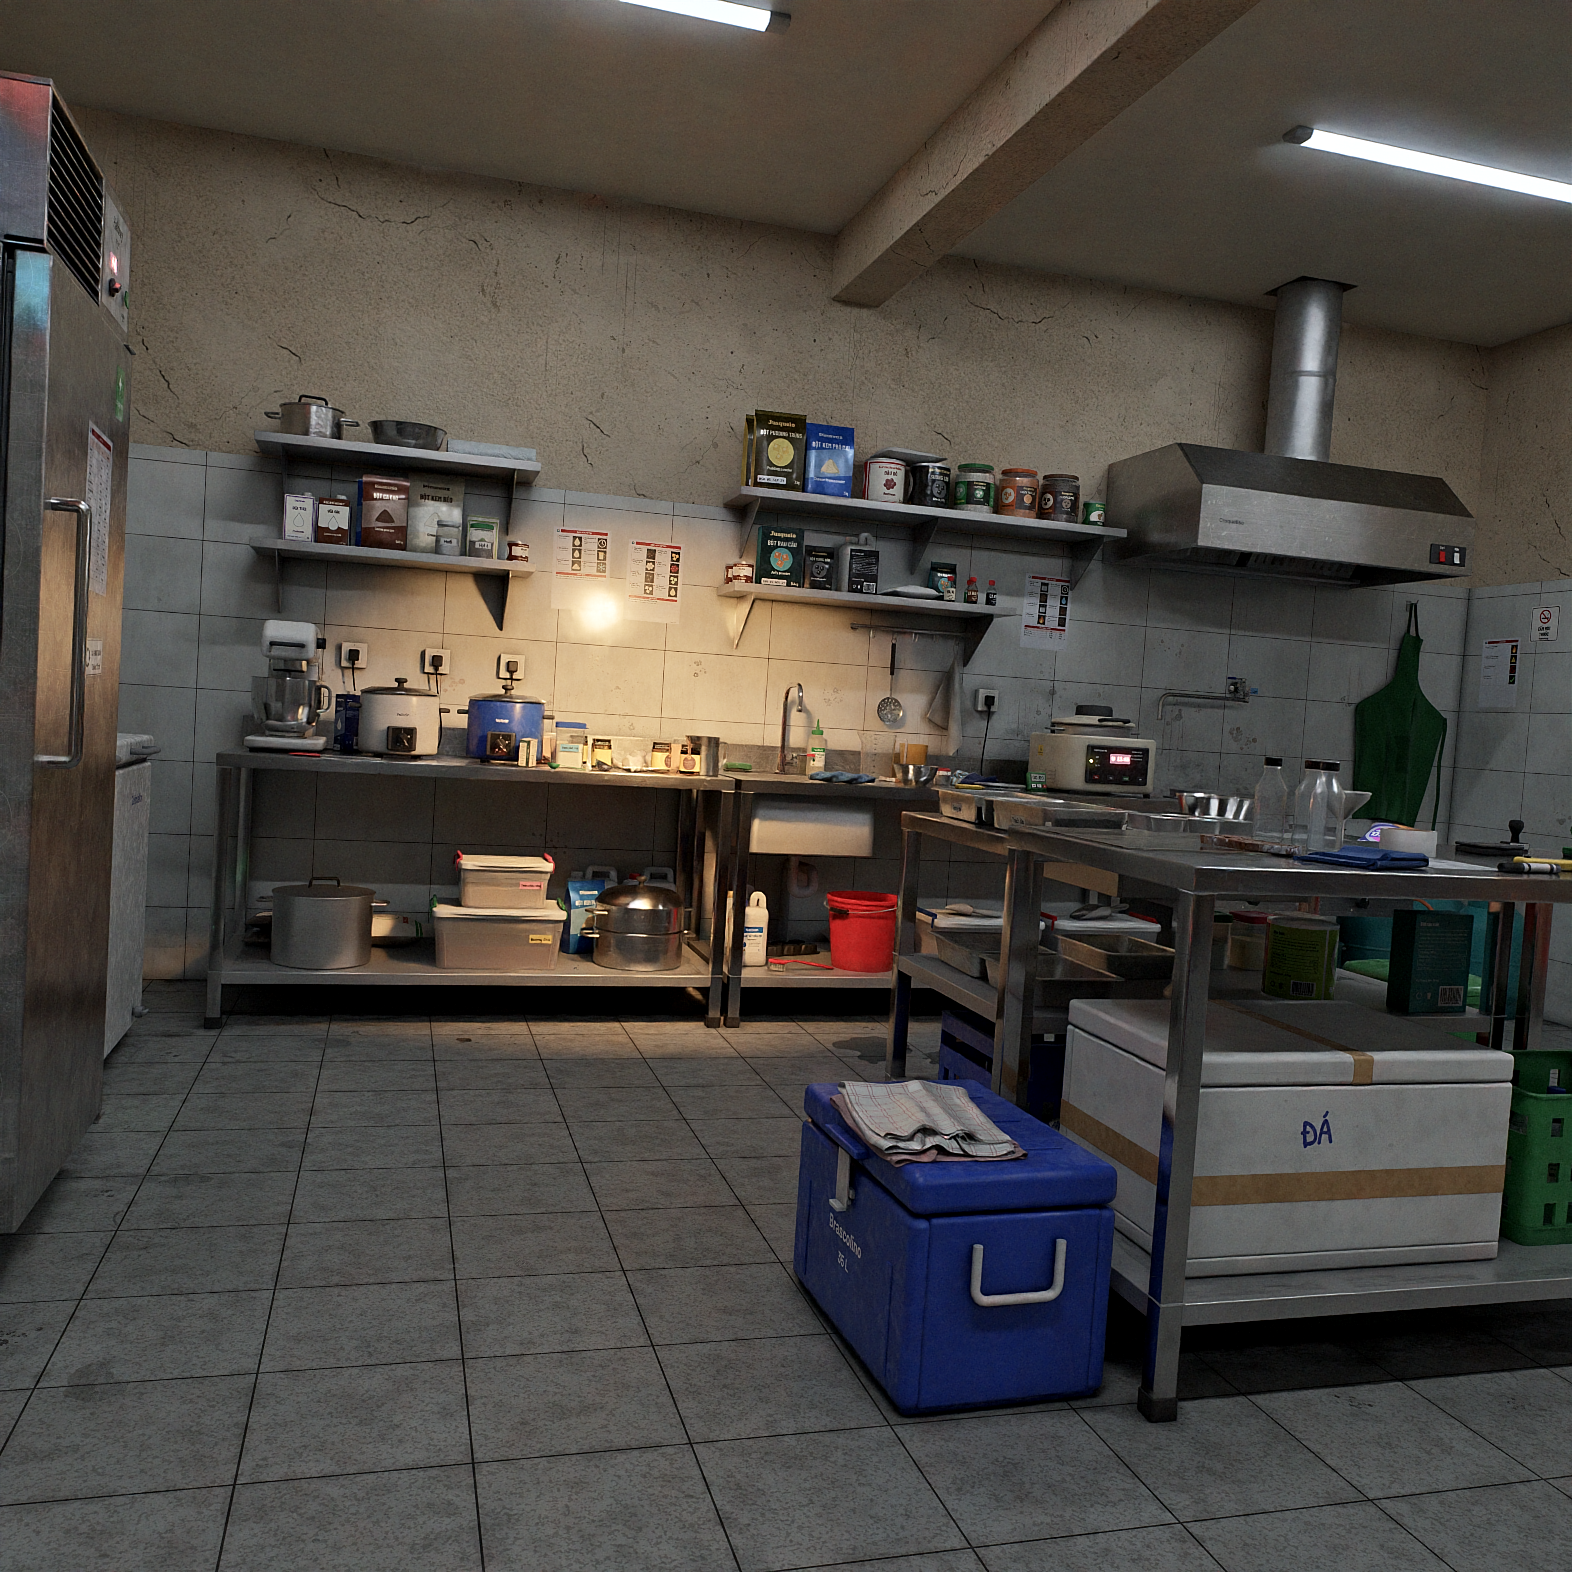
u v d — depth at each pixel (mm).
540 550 4916
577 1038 4210
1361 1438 2060
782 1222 2788
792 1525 1745
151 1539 1632
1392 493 5176
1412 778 6021
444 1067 3785
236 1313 2231
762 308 5090
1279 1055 2202
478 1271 2454
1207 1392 2175
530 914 4326
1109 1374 2215
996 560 5415
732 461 5096
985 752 5455
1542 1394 2243
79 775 2498
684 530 5058
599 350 4933
